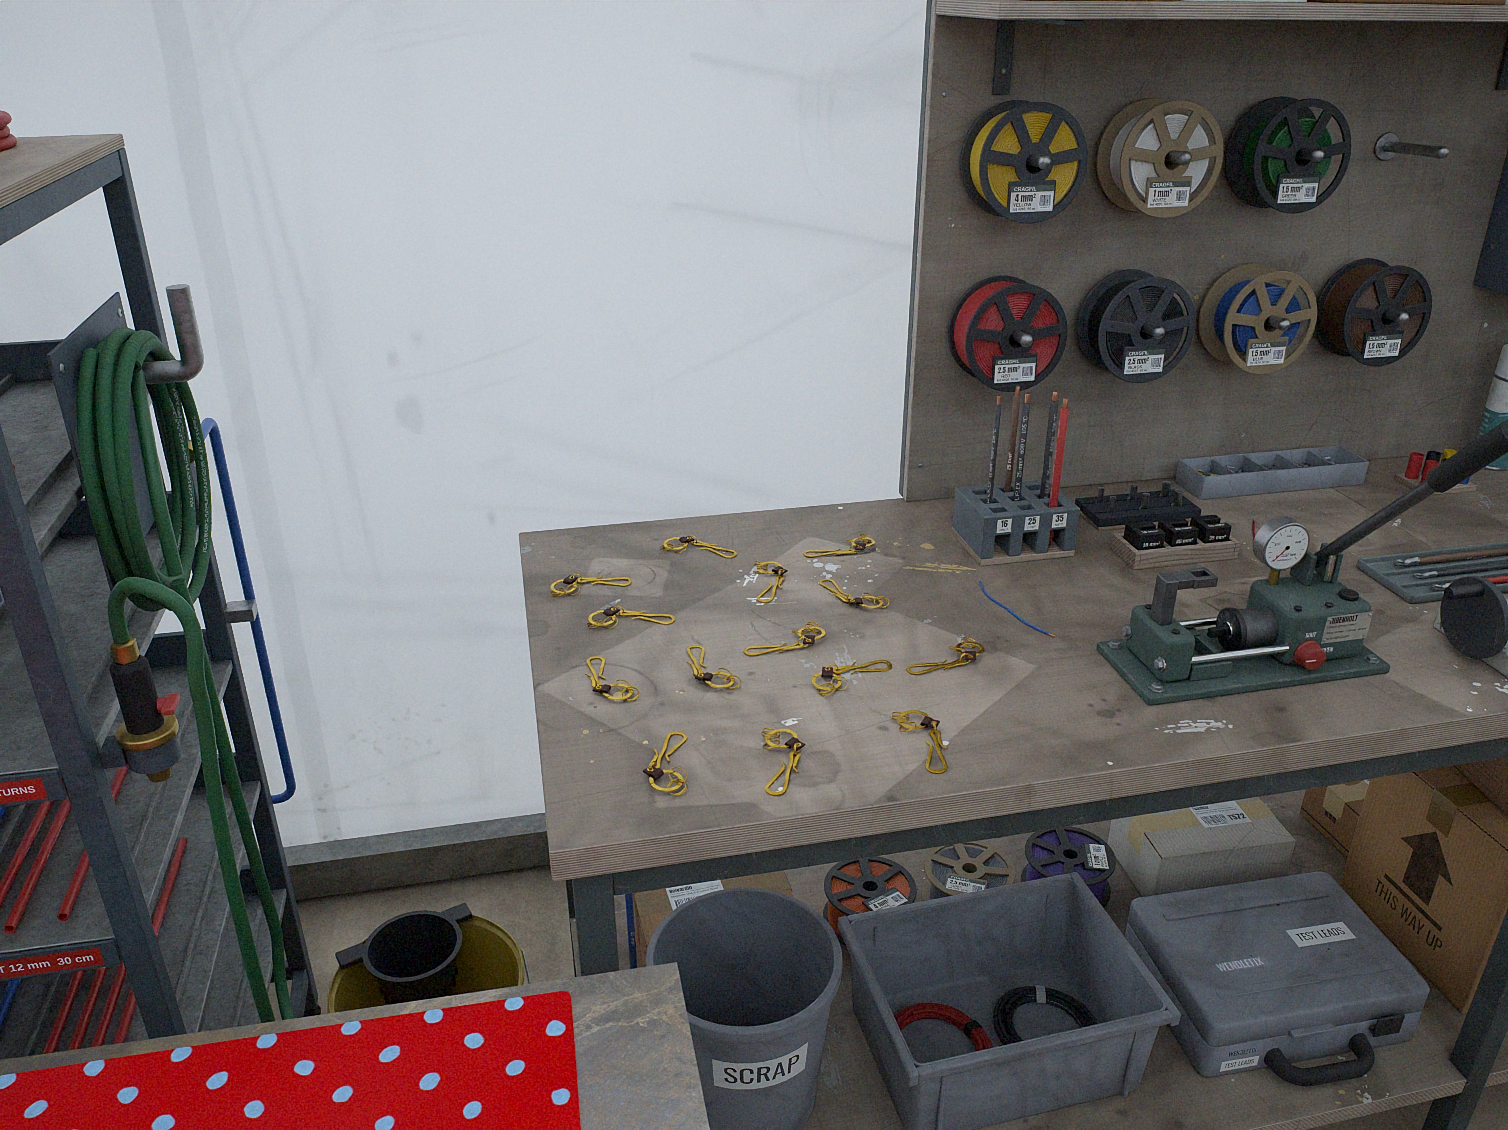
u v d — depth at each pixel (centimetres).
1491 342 196.1
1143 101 163.0
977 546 165.0
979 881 198.3
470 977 195.7
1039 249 171.2
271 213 181.8
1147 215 172.5
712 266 201.1
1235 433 192.8
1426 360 194.8
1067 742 127.0
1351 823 211.6
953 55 156.4
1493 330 195.1
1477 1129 185.1
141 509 135.5
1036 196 158.1
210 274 183.8
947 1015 178.4
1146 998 166.0
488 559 215.4
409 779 232.1
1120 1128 163.5
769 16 185.0
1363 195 178.8
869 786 120.1
